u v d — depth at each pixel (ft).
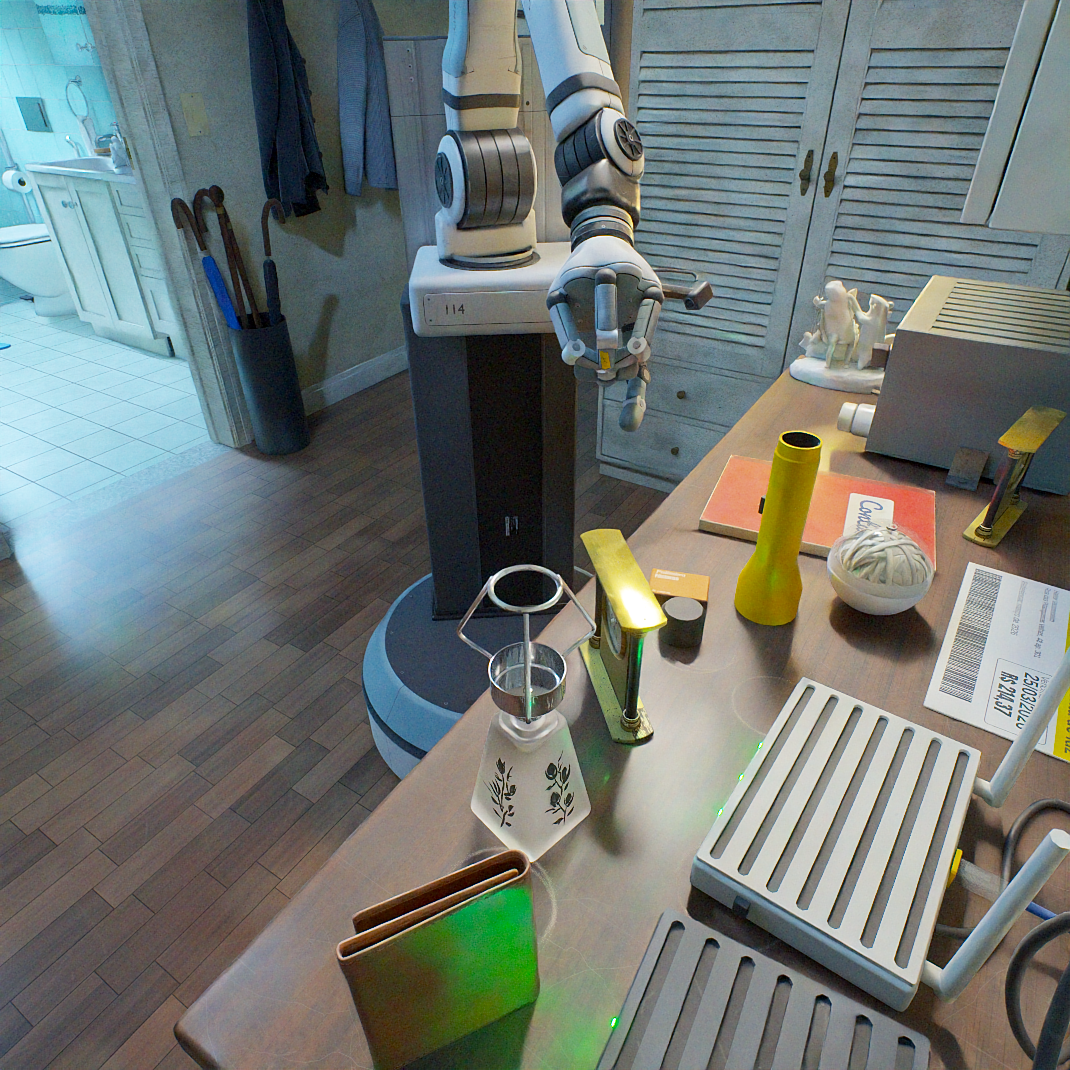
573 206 2.214
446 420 4.197
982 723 1.649
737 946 1.137
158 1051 3.593
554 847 1.410
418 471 8.546
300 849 4.498
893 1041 1.026
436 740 4.298
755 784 1.412
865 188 5.650
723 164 6.121
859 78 5.307
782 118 5.709
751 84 5.725
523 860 1.019
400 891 1.340
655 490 8.120
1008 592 2.043
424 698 4.382
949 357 2.428
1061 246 5.145
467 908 0.968
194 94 7.391
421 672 4.566
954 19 4.878
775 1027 1.050
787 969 1.108
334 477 8.446
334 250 9.514
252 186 8.259
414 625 4.942
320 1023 1.158
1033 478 2.466
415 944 0.950
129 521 7.693
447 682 4.492
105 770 5.012
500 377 4.075
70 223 11.307
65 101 12.221
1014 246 5.314
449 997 1.057
